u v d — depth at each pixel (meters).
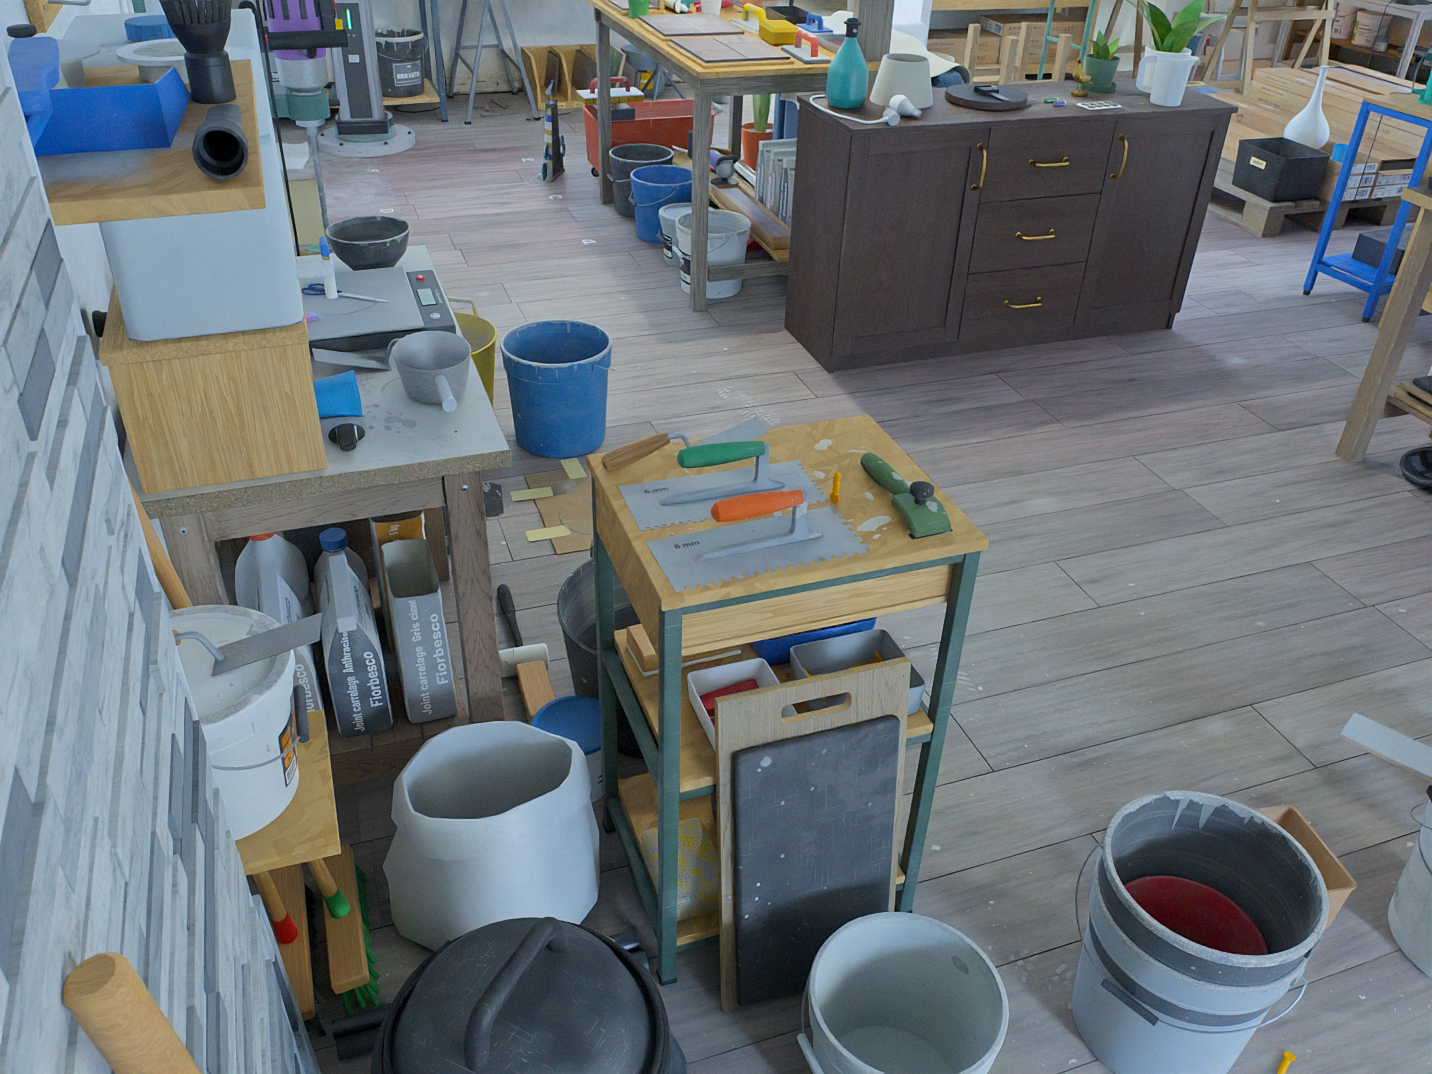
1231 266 4.809
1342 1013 1.895
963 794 2.282
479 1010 1.235
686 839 1.946
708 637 1.557
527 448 3.331
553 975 1.341
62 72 1.167
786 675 1.860
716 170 4.838
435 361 1.946
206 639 1.270
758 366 3.860
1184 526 3.123
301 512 1.758
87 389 0.883
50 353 0.792
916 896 2.072
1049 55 7.526
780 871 1.747
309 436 1.652
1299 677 2.610
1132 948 1.635
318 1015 1.817
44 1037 0.538
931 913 2.042
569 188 5.377
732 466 1.731
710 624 1.546
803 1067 1.792
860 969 1.771
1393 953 1.996
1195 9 3.858
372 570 2.432
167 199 0.914
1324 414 3.706
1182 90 3.713
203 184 0.935
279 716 1.302
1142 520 3.141
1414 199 3.046
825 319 3.784
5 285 0.713
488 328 3.437
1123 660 2.642
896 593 1.633
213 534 1.728
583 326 3.370
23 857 0.567
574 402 3.216
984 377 3.846
